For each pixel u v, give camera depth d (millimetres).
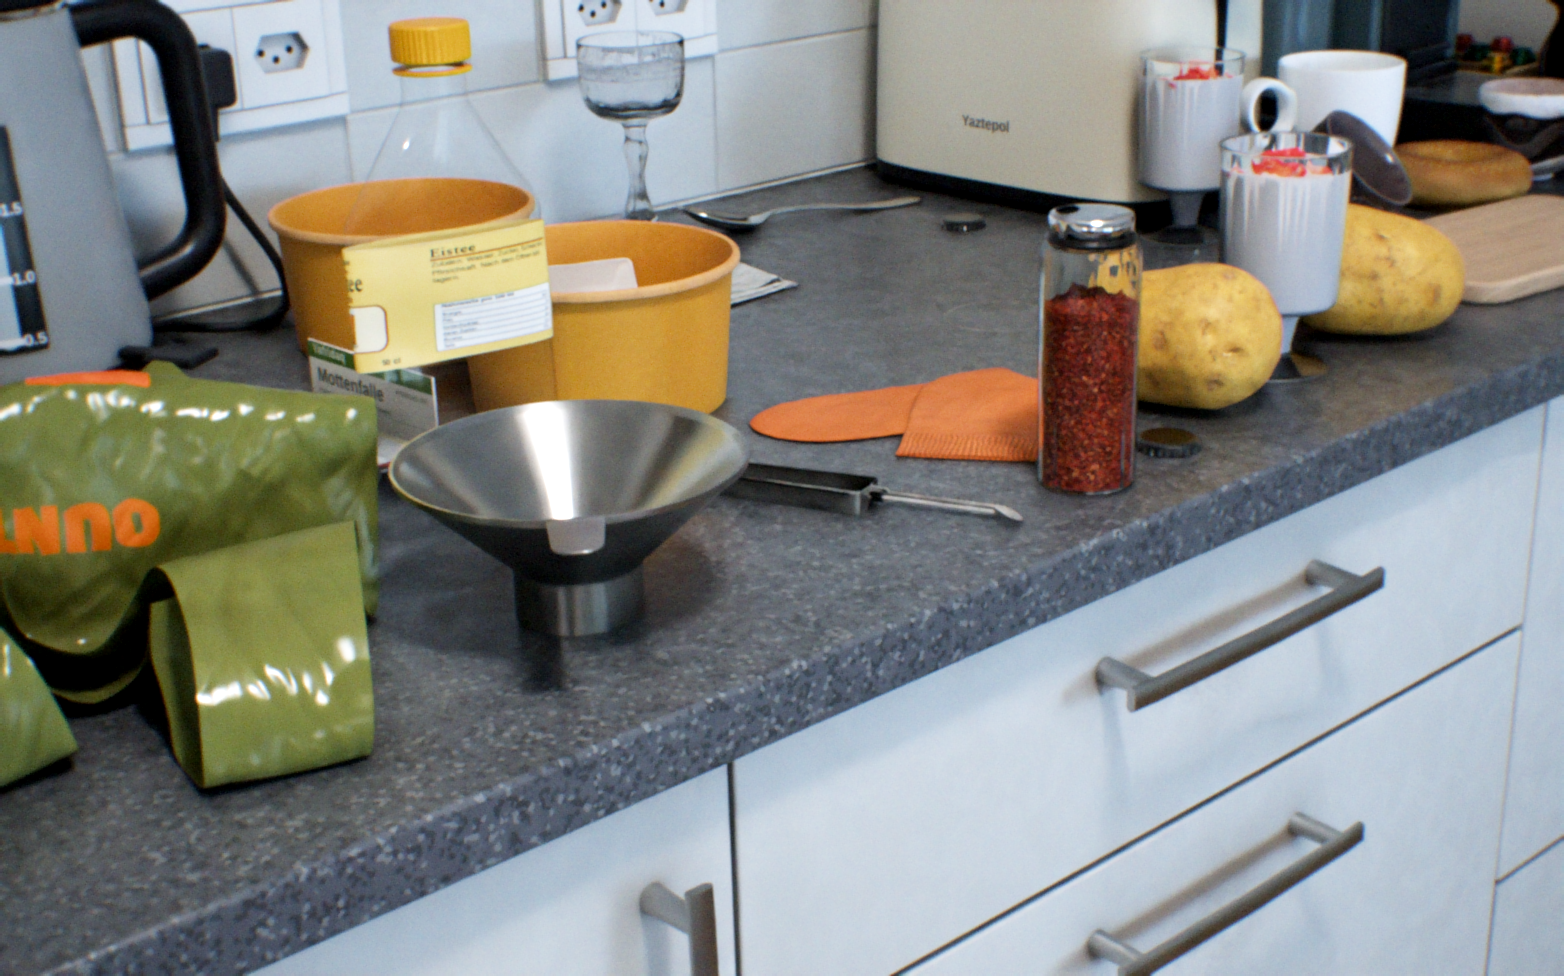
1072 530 906
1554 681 1262
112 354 1061
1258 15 1439
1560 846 1327
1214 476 963
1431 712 1167
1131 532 910
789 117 1561
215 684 706
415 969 720
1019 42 1427
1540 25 1962
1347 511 1054
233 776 703
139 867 663
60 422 800
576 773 727
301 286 1159
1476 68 1833
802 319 1226
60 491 800
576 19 1399
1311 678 1071
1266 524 980
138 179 1232
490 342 907
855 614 830
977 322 1209
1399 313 1128
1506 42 1873
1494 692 1212
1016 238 1393
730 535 912
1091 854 978
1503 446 1146
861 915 875
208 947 643
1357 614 1086
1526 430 1159
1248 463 978
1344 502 1050
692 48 1473
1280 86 1380
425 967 723
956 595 845
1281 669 1049
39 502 799
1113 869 993
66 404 802
